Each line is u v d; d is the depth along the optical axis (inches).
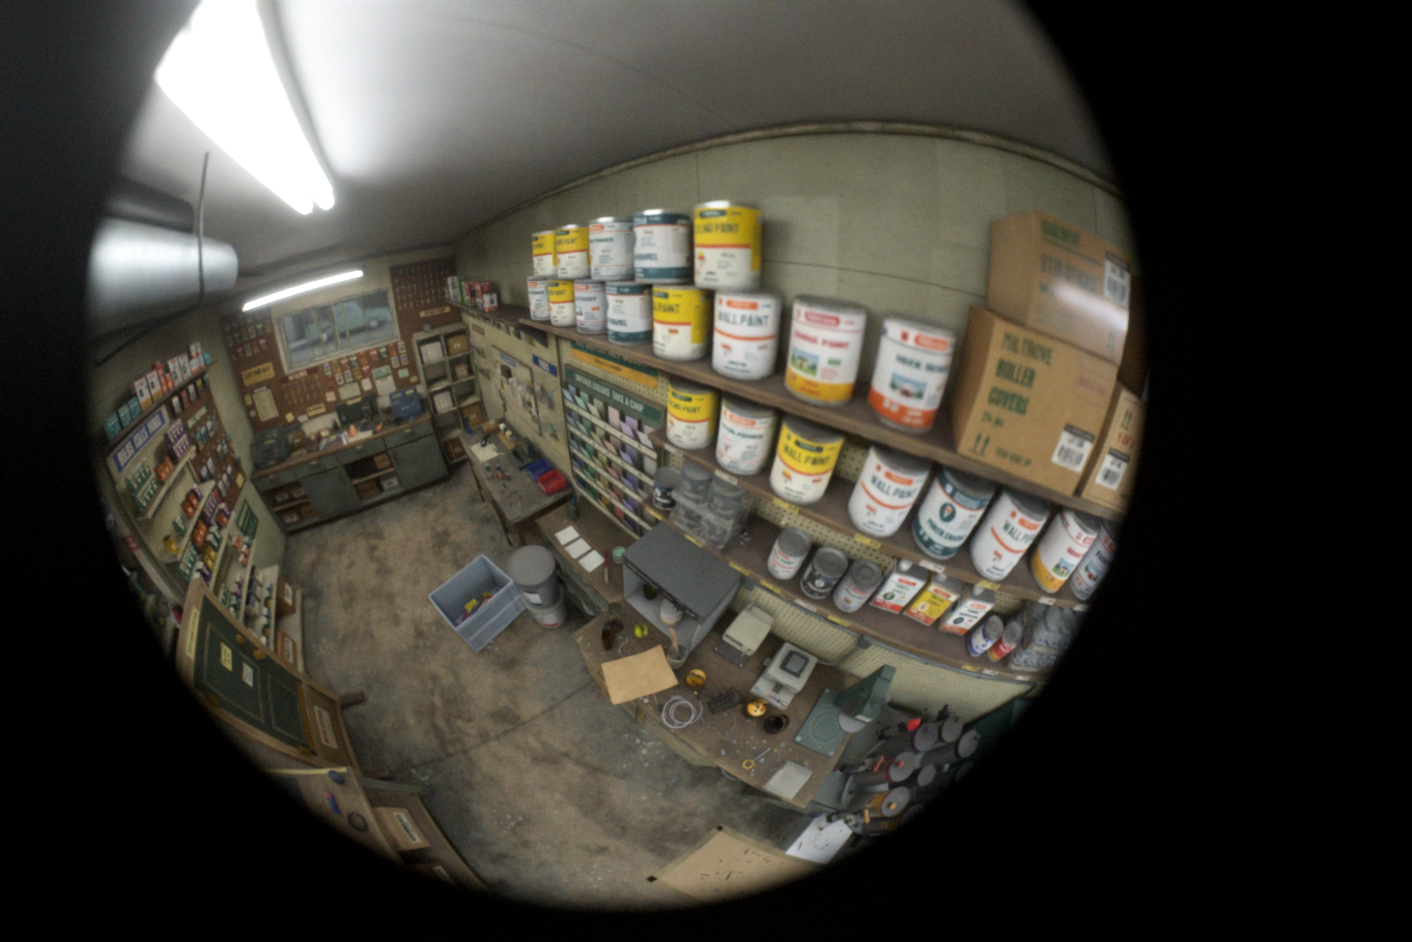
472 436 108.71
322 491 86.13
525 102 19.84
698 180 33.29
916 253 17.35
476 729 33.98
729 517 30.83
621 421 54.46
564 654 60.41
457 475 136.56
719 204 23.55
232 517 32.95
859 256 21.97
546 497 79.46
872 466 19.46
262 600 29.56
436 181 36.66
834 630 27.28
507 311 75.06
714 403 34.45
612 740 35.87
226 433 49.52
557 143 31.00
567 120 24.77
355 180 25.28
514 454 95.48
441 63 11.64
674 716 26.19
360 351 111.75
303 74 5.94
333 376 102.93
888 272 20.06
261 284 69.35
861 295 22.77
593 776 25.79
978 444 9.82
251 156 6.33
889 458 18.20
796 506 24.58
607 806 17.42
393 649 49.32
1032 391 6.01
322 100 9.21
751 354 25.46
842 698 18.55
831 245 23.90
